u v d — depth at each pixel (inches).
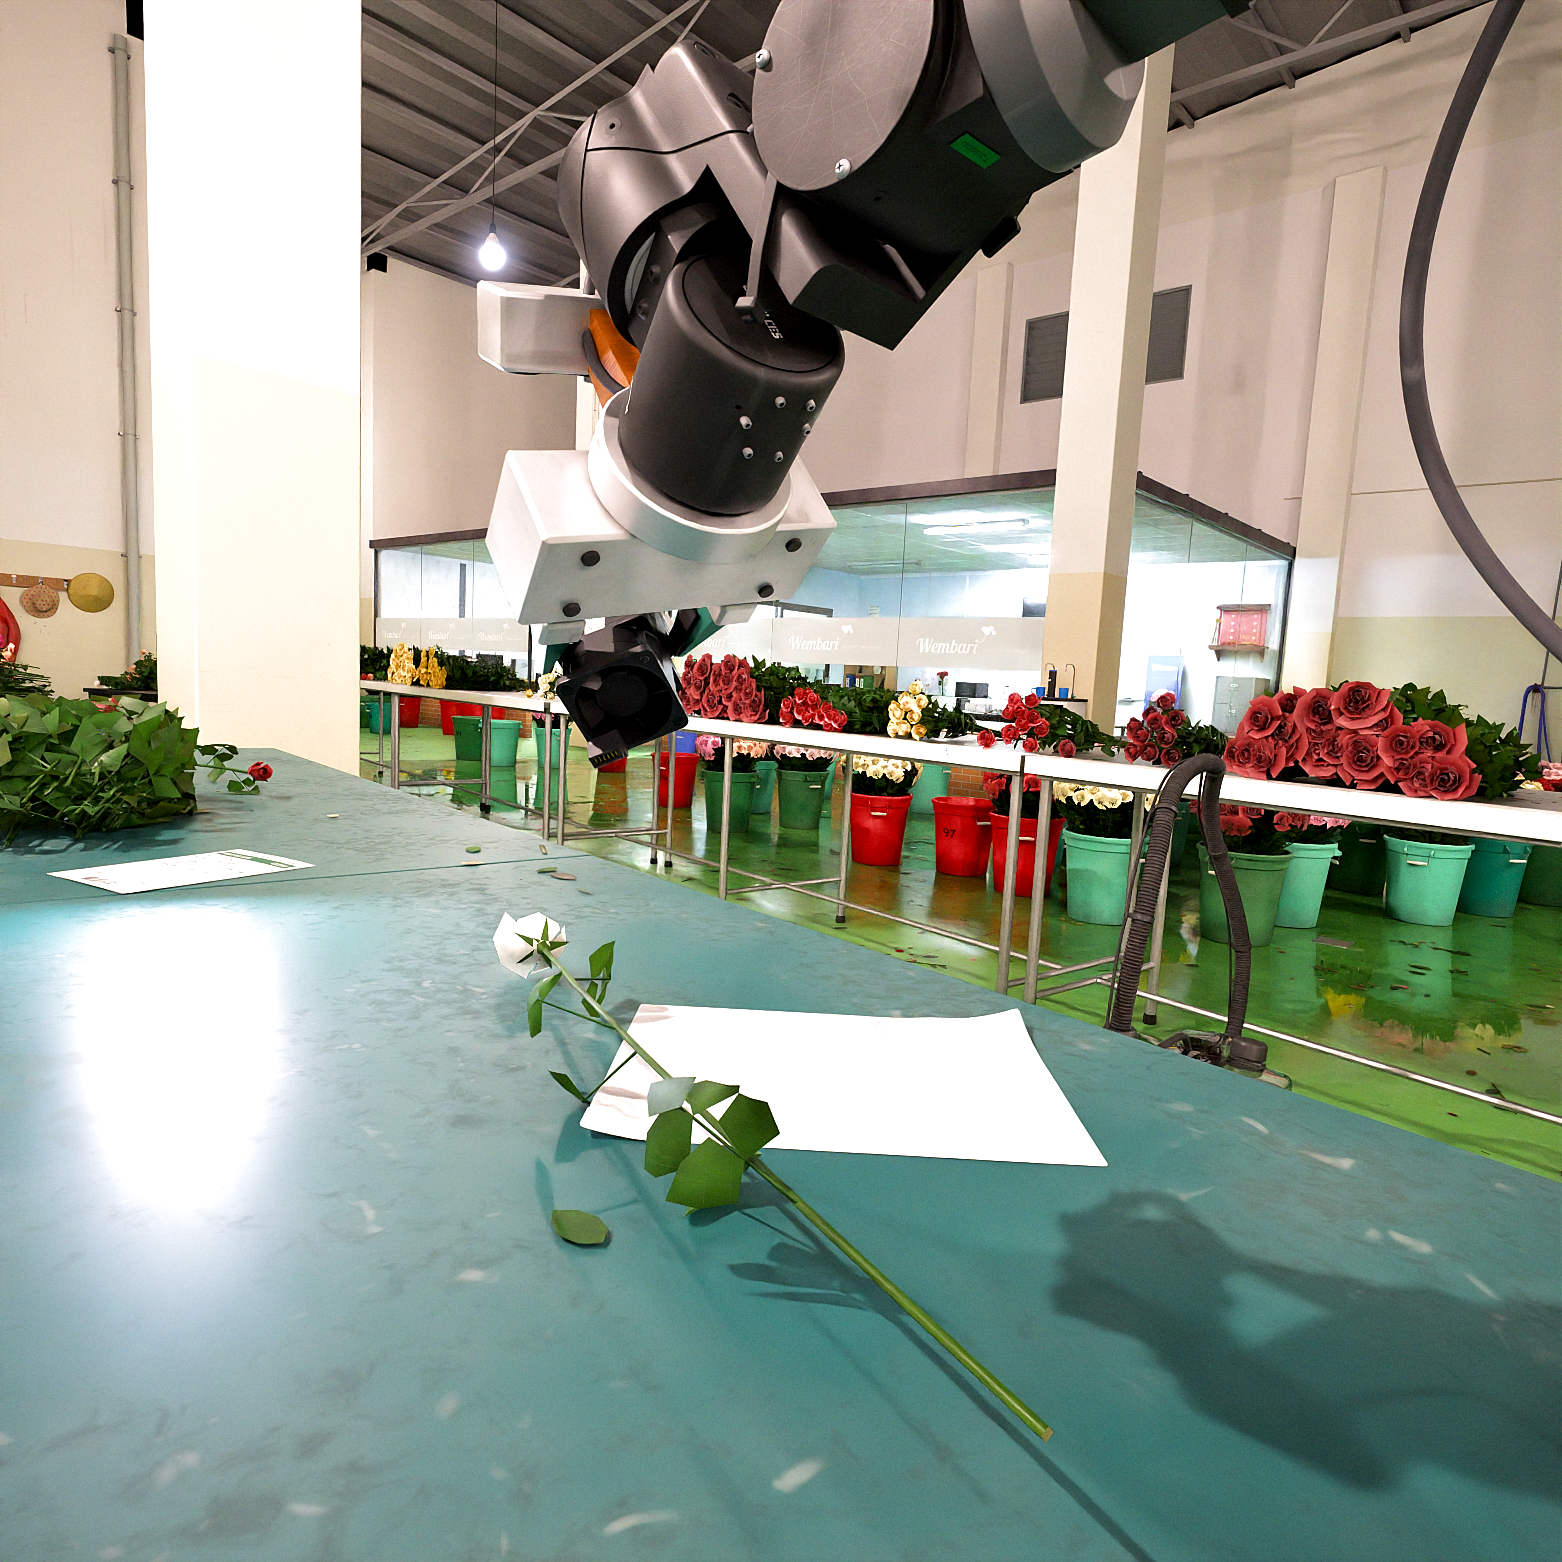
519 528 12.68
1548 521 427.53
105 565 418.81
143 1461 11.97
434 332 669.97
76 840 49.09
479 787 325.86
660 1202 18.38
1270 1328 15.60
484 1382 13.56
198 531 146.59
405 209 589.45
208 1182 18.29
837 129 9.26
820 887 196.41
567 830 249.29
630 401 12.08
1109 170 317.50
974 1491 12.15
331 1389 13.29
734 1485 12.05
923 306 11.16
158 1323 14.42
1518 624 436.10
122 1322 14.40
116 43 398.67
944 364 615.52
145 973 29.74
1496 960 165.77
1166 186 523.63
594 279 12.30
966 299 603.35
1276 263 491.33
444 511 689.57
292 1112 21.23
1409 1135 22.93
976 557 545.14
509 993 29.59
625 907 41.02
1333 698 83.69
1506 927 191.82
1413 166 452.56
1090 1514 11.90
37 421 396.47
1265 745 88.39
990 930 168.59
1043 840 105.97
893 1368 14.25
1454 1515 12.16
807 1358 14.37
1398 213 457.21
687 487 12.12
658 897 43.14
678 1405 13.32
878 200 9.62
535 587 12.79
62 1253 15.95
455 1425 12.78
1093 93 8.62
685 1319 15.10
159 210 147.96
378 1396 13.21
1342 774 83.69
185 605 149.45
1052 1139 21.73
